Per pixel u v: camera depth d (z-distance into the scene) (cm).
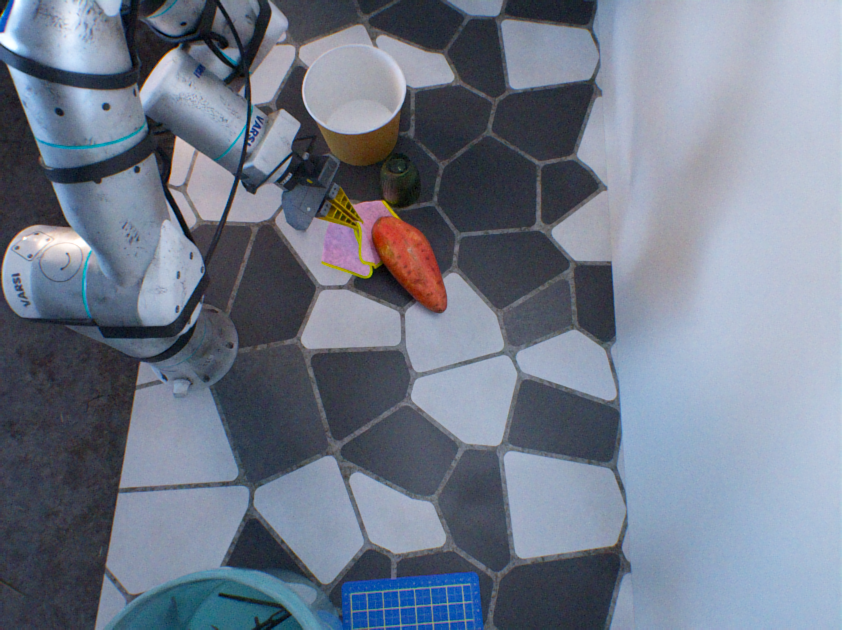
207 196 121.3
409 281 109.0
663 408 88.6
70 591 169.7
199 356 102.3
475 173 121.6
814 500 54.1
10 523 175.0
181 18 75.0
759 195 64.3
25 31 53.9
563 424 107.6
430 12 132.6
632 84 106.9
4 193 204.2
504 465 105.8
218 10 78.5
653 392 92.7
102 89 57.9
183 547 103.1
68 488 177.4
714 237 74.2
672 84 88.8
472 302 114.1
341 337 112.7
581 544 102.1
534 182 120.8
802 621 55.5
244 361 111.8
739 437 67.1
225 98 84.1
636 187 103.0
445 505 104.2
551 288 114.6
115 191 64.1
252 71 92.5
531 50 129.4
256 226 119.3
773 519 60.3
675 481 83.8
